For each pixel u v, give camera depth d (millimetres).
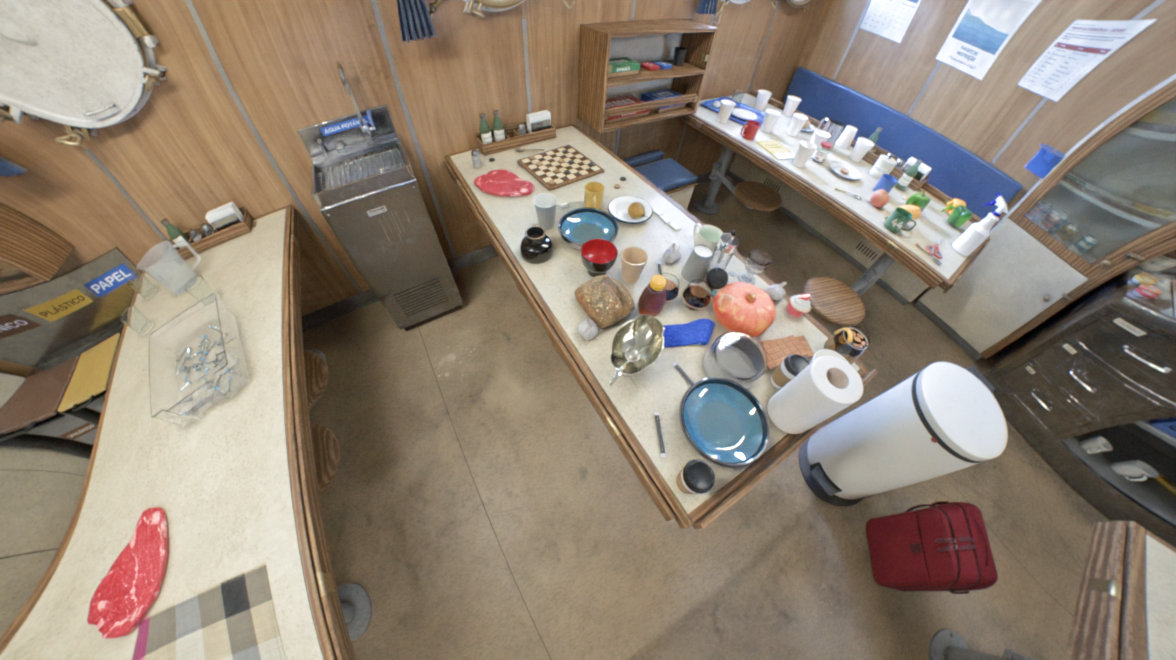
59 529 904
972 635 955
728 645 1040
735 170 2802
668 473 728
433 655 1005
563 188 1393
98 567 500
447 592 1131
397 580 1143
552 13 1327
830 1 1885
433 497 1333
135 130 804
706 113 1952
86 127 676
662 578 1179
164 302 988
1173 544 1042
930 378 937
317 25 957
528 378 1679
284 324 946
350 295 1837
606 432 1522
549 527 1282
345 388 1612
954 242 1265
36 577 826
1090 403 1111
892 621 1035
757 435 746
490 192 1345
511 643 1045
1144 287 936
